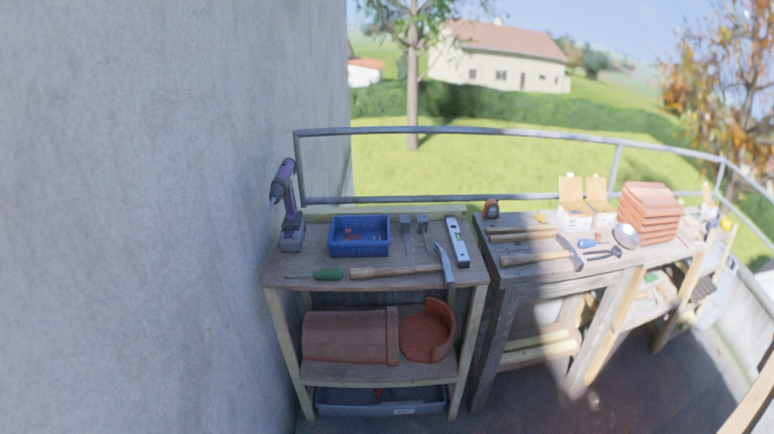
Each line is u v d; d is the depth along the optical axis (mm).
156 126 448
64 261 214
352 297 1391
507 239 1019
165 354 439
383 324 1152
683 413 890
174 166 517
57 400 150
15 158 121
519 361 1233
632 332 1475
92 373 236
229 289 758
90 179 275
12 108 108
